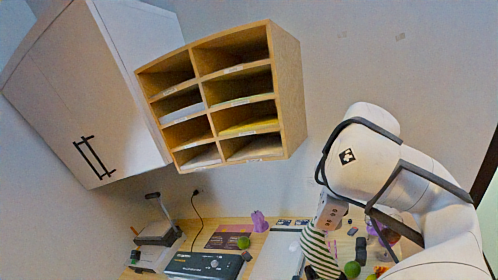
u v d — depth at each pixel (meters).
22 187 0.309
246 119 0.604
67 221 0.505
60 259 0.487
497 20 0.266
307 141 0.742
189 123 0.542
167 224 0.919
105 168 0.448
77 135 0.354
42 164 0.358
